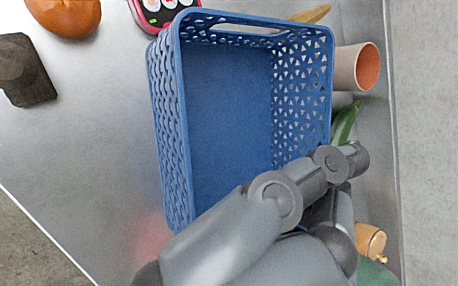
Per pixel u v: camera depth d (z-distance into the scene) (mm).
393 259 688
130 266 314
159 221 325
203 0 304
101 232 286
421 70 412
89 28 216
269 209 81
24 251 955
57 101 241
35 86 213
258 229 75
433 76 403
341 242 80
